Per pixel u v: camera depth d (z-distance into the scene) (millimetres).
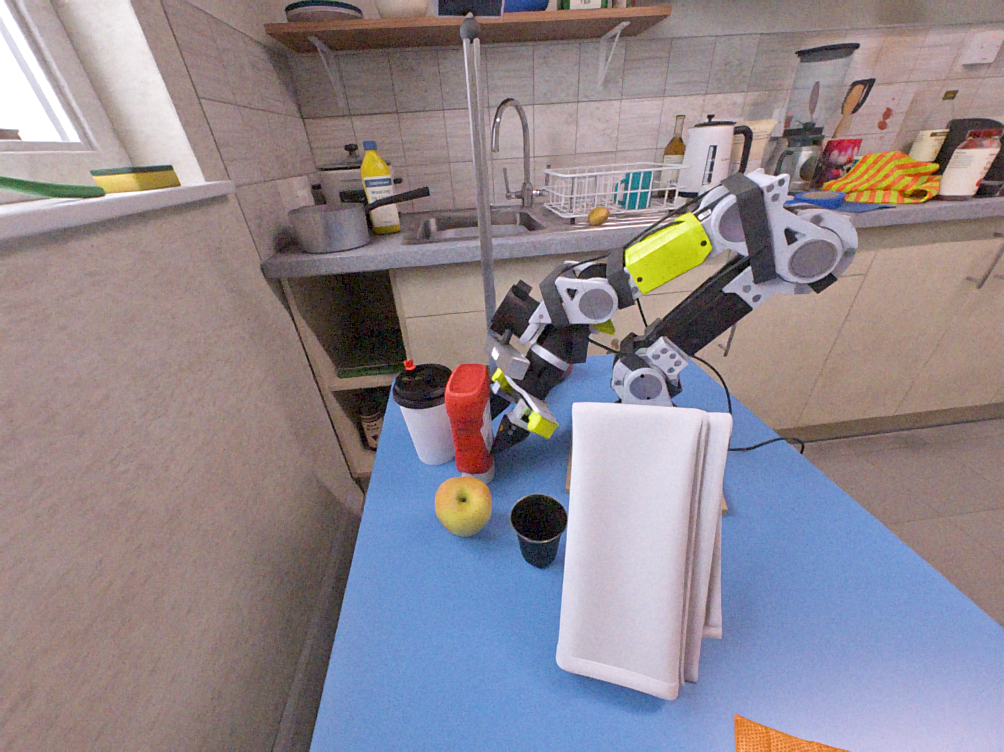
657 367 457
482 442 474
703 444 317
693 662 325
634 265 398
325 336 1168
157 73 633
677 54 1253
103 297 493
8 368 384
